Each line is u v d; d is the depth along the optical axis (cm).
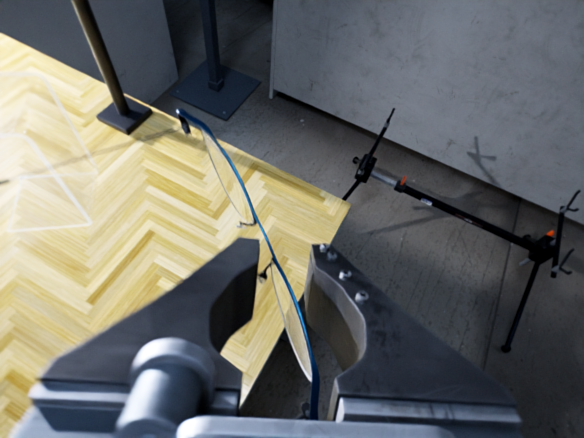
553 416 111.5
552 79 109.5
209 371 7.3
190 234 49.6
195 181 54.1
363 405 8.0
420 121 141.4
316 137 159.7
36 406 7.3
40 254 46.1
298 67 148.6
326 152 155.9
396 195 148.1
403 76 130.7
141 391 6.5
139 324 9.4
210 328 10.9
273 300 46.2
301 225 52.1
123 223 49.4
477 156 141.5
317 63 143.0
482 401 8.4
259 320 44.7
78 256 46.4
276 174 56.3
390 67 130.4
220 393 7.8
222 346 12.4
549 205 143.3
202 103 161.6
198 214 51.3
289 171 148.7
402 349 9.8
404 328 10.6
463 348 119.2
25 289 43.7
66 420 7.1
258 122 160.7
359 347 10.9
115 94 54.0
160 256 47.6
